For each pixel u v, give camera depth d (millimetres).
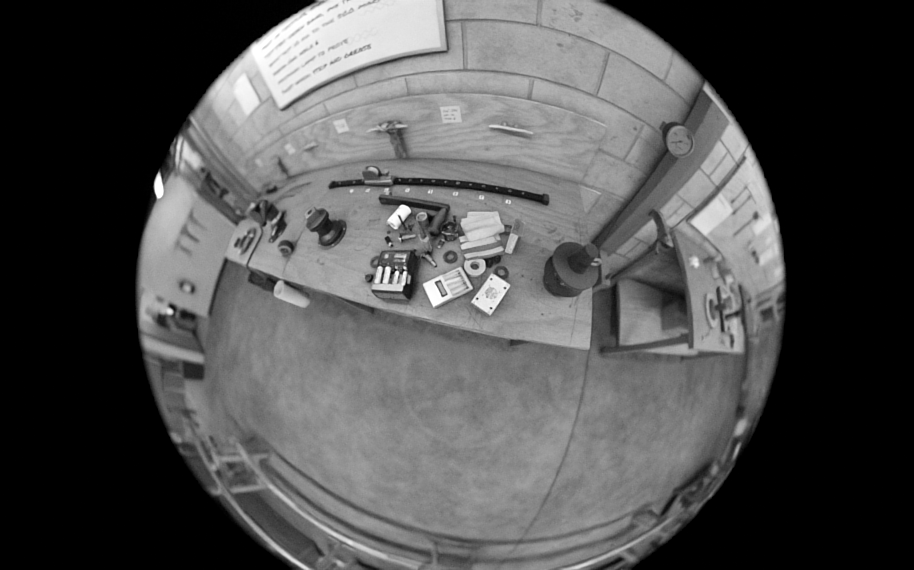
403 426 1189
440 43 248
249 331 1459
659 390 1080
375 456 1095
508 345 1354
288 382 1284
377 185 721
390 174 739
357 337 1416
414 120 567
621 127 369
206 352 1340
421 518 866
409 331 1418
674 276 977
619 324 1125
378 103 480
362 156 768
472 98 451
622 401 1120
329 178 789
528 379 1267
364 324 1448
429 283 531
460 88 437
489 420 1187
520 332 507
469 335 1391
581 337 490
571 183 685
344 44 178
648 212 567
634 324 1100
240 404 1133
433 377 1306
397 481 1017
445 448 1126
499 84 396
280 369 1323
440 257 588
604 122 390
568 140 510
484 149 666
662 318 1082
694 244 580
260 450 946
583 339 488
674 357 1155
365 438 1148
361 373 1324
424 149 713
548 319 513
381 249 610
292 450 1035
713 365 961
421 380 1301
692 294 492
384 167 763
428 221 614
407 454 1110
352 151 732
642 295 1164
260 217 515
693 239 584
